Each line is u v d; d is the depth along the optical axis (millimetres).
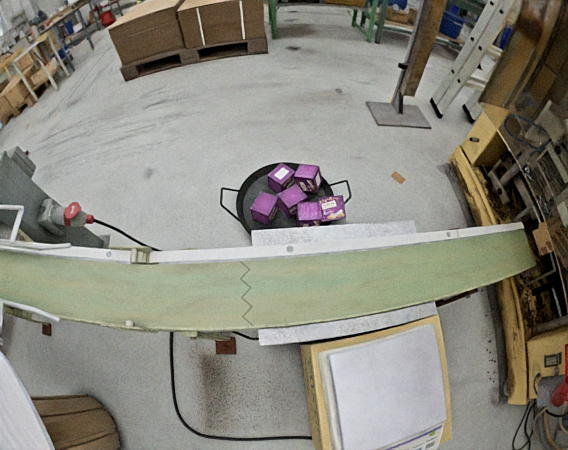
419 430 329
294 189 982
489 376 669
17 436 200
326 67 1548
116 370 754
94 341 800
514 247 587
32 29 1175
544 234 554
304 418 692
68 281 449
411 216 1015
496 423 548
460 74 980
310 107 1330
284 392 739
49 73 1616
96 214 1067
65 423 414
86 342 795
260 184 1098
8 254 400
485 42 689
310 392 598
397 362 403
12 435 195
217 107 1357
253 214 981
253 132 1246
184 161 1179
